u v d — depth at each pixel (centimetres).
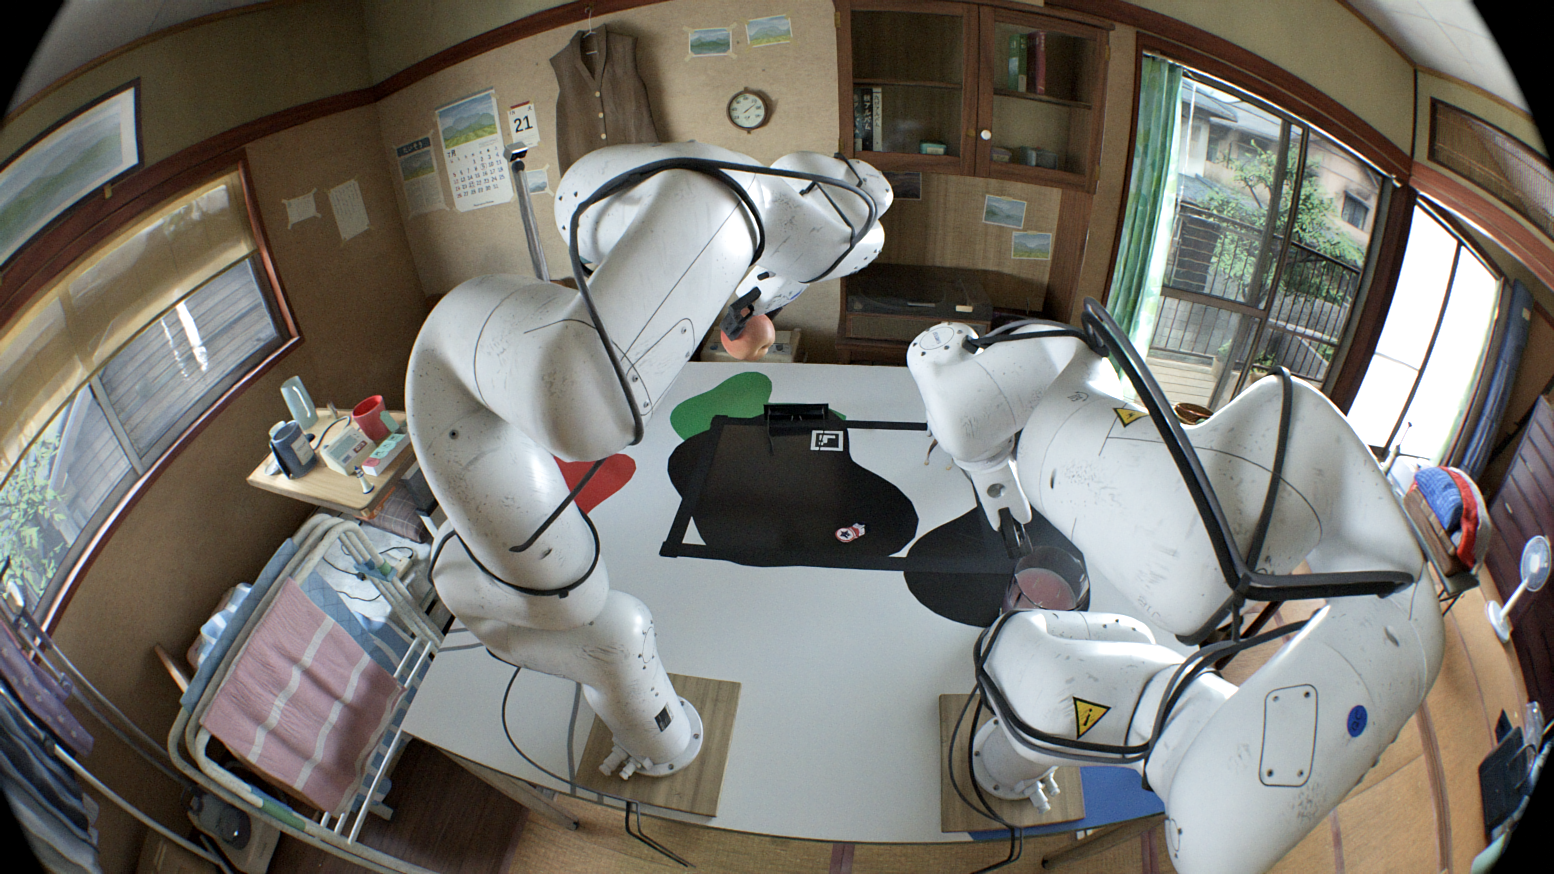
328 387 164.1
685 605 81.8
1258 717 11.8
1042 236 152.9
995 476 50.6
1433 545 87.6
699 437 117.2
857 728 63.7
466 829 102.7
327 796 54.4
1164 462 17.1
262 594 55.7
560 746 62.2
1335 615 12.0
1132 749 22.3
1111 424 21.5
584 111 148.4
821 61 134.4
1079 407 24.5
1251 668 116.1
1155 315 161.3
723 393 131.3
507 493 28.7
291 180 122.6
